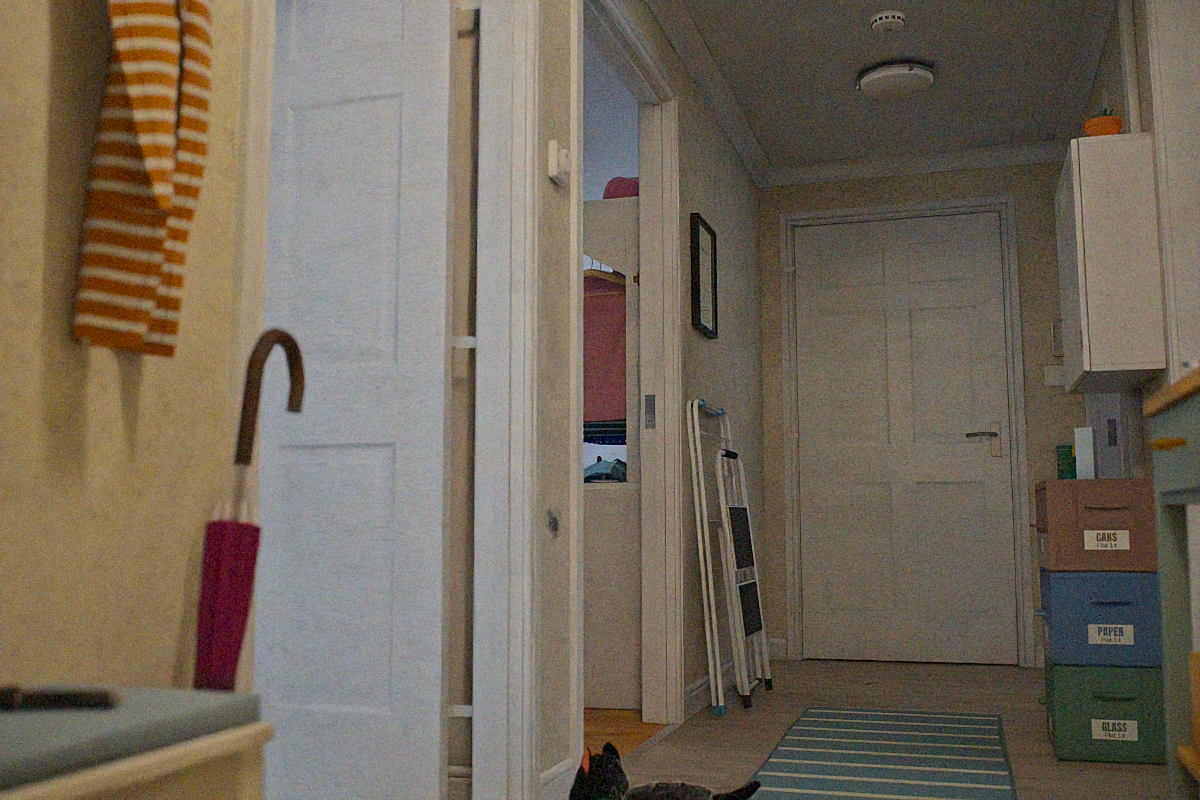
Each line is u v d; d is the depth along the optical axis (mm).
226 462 1378
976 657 4816
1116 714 2857
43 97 1115
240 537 1202
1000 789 2576
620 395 4021
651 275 3641
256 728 933
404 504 2376
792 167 5235
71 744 747
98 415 1175
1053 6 3594
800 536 5116
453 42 2482
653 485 3565
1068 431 4796
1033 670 4624
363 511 2405
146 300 1140
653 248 3649
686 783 2132
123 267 1139
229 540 1198
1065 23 3718
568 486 2589
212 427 1358
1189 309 2714
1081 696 2887
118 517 1198
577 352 2633
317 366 2483
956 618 4858
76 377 1147
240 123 1426
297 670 2414
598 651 3773
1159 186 2794
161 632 1256
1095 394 4556
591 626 3790
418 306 2415
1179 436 1394
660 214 3641
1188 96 2764
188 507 1309
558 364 2554
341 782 2353
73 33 1157
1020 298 4915
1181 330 2714
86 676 1144
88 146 1174
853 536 5032
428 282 2414
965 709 3689
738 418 4623
